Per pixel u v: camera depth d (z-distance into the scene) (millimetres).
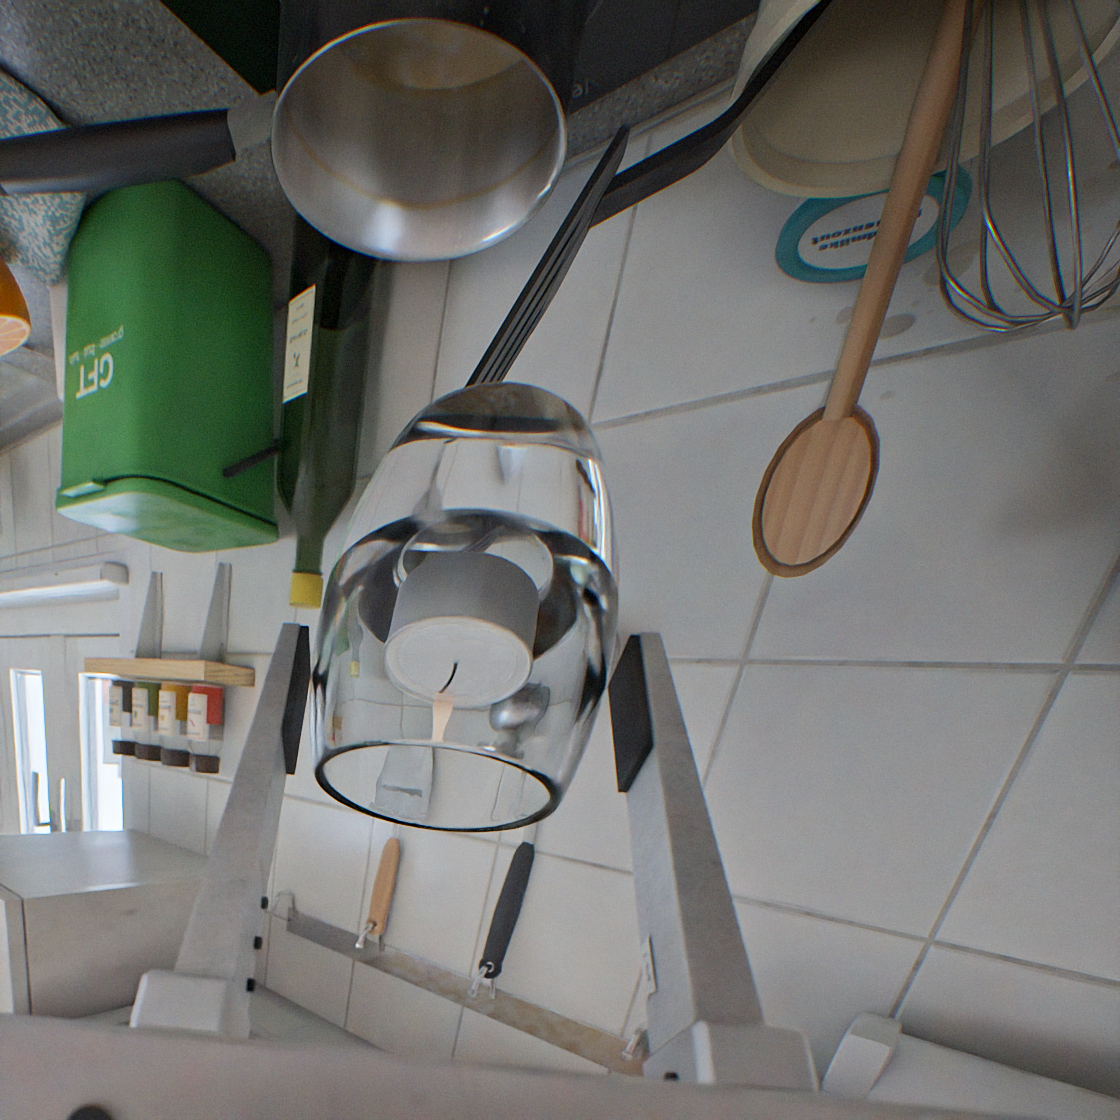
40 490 1043
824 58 247
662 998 112
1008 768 357
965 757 368
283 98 323
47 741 1358
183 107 435
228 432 577
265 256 557
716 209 397
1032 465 331
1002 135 233
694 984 103
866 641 388
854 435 300
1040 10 174
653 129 411
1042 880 357
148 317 512
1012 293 325
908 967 404
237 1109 78
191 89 422
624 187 229
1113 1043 350
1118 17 195
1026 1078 337
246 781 127
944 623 364
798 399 388
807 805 423
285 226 531
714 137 223
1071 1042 361
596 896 534
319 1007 808
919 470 359
